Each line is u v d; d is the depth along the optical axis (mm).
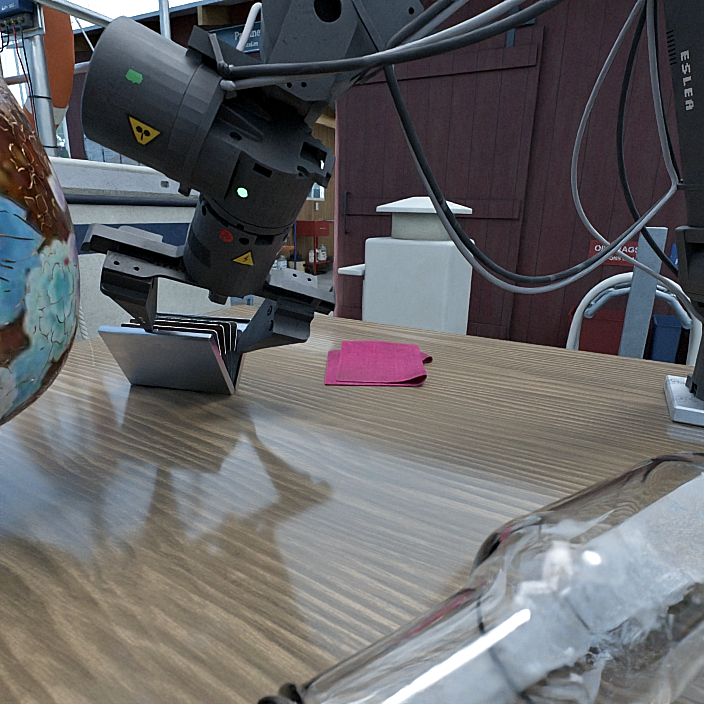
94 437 328
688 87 319
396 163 3327
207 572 209
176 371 399
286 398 405
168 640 176
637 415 388
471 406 398
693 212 353
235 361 421
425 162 261
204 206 282
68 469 288
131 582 202
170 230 1216
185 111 230
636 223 354
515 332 3267
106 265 303
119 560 215
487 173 3068
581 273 341
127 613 187
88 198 986
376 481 283
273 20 229
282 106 289
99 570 209
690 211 355
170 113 231
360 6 228
